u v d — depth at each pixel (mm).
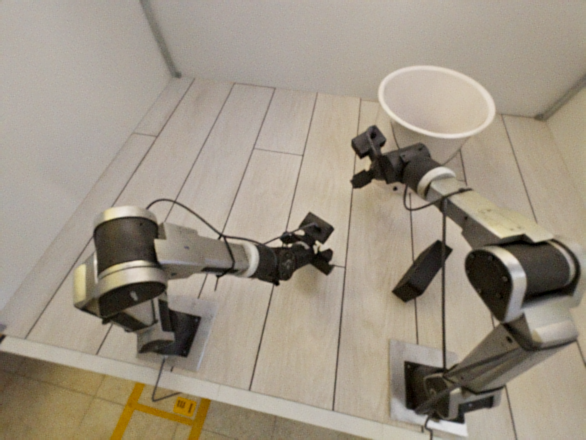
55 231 712
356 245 705
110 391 1229
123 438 1143
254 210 762
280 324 603
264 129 937
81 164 754
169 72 1073
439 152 611
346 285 649
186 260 276
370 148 558
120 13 801
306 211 760
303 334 592
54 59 640
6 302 626
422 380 490
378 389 540
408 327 600
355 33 837
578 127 829
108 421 1173
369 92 1002
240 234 722
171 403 1205
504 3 710
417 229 730
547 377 552
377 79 953
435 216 752
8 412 1192
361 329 598
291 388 540
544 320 263
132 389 1232
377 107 999
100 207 767
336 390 539
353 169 842
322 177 825
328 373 554
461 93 673
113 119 837
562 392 539
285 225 736
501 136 918
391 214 755
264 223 740
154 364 563
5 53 547
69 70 678
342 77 971
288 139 911
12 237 614
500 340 299
